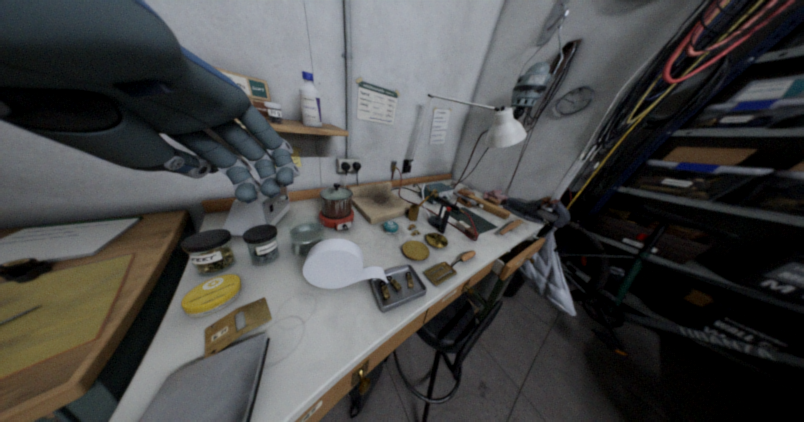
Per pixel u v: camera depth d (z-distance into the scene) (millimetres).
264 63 601
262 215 549
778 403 1435
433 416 954
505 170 1135
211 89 195
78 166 532
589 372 1265
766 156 1433
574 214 1964
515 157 1082
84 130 167
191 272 463
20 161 505
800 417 1405
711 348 1435
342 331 378
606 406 1154
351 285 470
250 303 402
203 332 364
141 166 212
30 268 426
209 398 283
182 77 172
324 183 871
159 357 338
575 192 1961
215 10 529
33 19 117
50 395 303
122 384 375
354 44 713
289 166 288
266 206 562
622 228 1549
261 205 540
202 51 539
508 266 725
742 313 1373
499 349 1245
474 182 1312
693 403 1294
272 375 319
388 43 782
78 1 120
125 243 502
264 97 566
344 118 798
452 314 810
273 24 584
